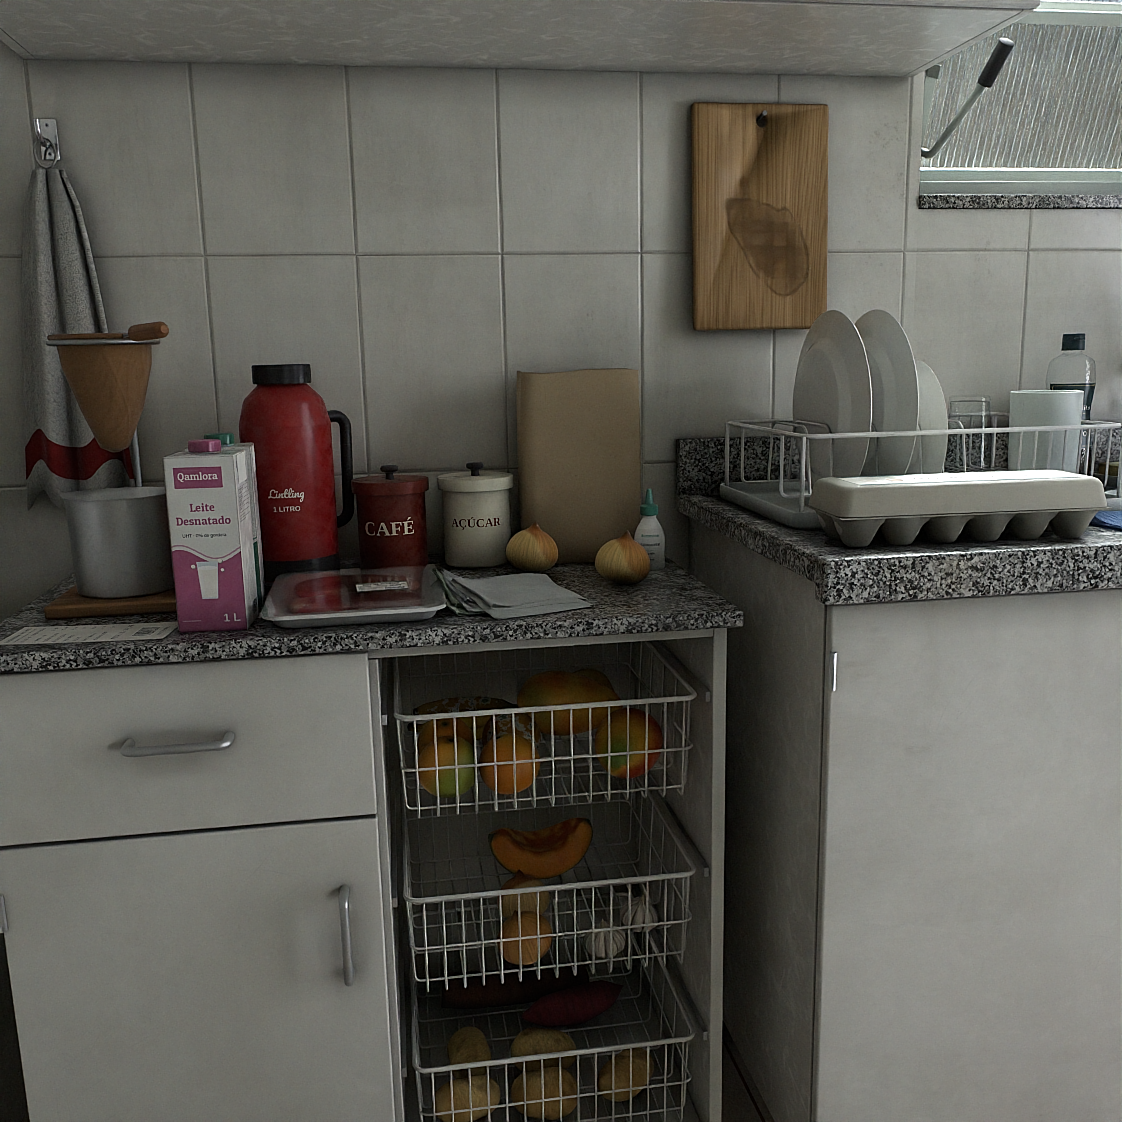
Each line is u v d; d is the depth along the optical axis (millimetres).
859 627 1094
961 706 1130
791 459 1464
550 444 1411
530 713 1407
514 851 1486
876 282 1571
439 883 1634
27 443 1407
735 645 1398
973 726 1137
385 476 1452
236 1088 1195
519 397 1444
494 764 1197
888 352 1322
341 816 1153
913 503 1116
